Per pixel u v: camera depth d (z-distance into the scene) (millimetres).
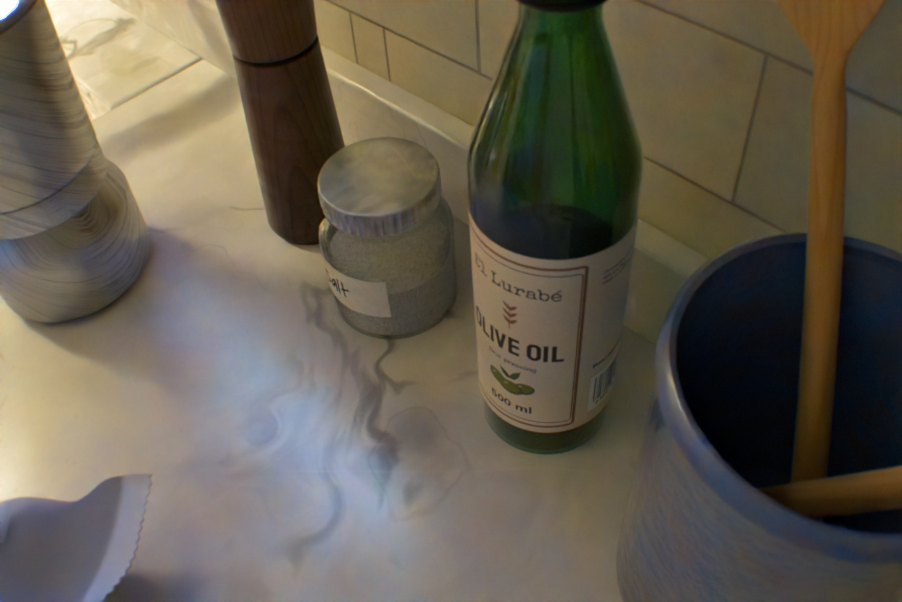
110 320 440
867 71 265
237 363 417
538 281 286
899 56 254
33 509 290
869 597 213
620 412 389
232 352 422
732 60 304
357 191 375
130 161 536
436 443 382
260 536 352
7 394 407
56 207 392
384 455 378
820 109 237
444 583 335
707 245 372
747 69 301
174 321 438
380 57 475
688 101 331
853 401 302
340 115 511
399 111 460
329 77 493
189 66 617
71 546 297
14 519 282
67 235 404
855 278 265
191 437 387
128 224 437
